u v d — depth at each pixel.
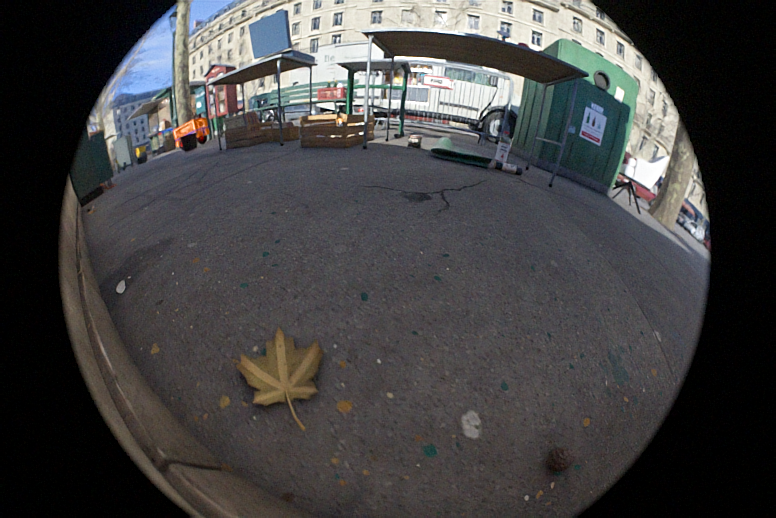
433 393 0.183
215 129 4.203
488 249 0.402
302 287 0.290
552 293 0.304
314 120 1.337
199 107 3.034
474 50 0.844
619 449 0.079
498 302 0.287
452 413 0.165
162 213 0.472
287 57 1.020
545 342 0.227
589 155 1.439
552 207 0.700
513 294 0.302
